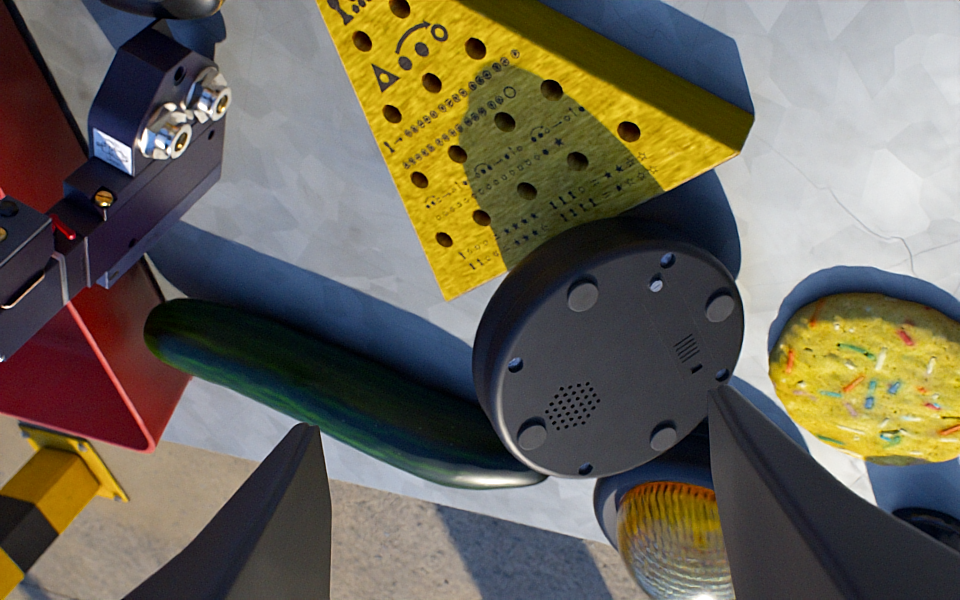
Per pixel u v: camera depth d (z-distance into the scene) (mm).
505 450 423
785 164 299
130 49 329
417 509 1821
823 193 300
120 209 344
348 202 390
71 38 394
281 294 451
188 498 2205
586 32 293
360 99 326
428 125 321
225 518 98
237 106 380
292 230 417
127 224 355
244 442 561
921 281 307
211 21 357
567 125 298
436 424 425
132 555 2579
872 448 346
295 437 115
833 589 79
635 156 295
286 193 402
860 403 333
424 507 1805
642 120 286
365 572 2087
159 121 332
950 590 76
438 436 422
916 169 284
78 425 521
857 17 262
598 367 314
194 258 460
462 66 300
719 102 291
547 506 476
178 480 2163
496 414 309
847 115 281
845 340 319
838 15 264
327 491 121
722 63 286
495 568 1845
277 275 442
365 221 394
